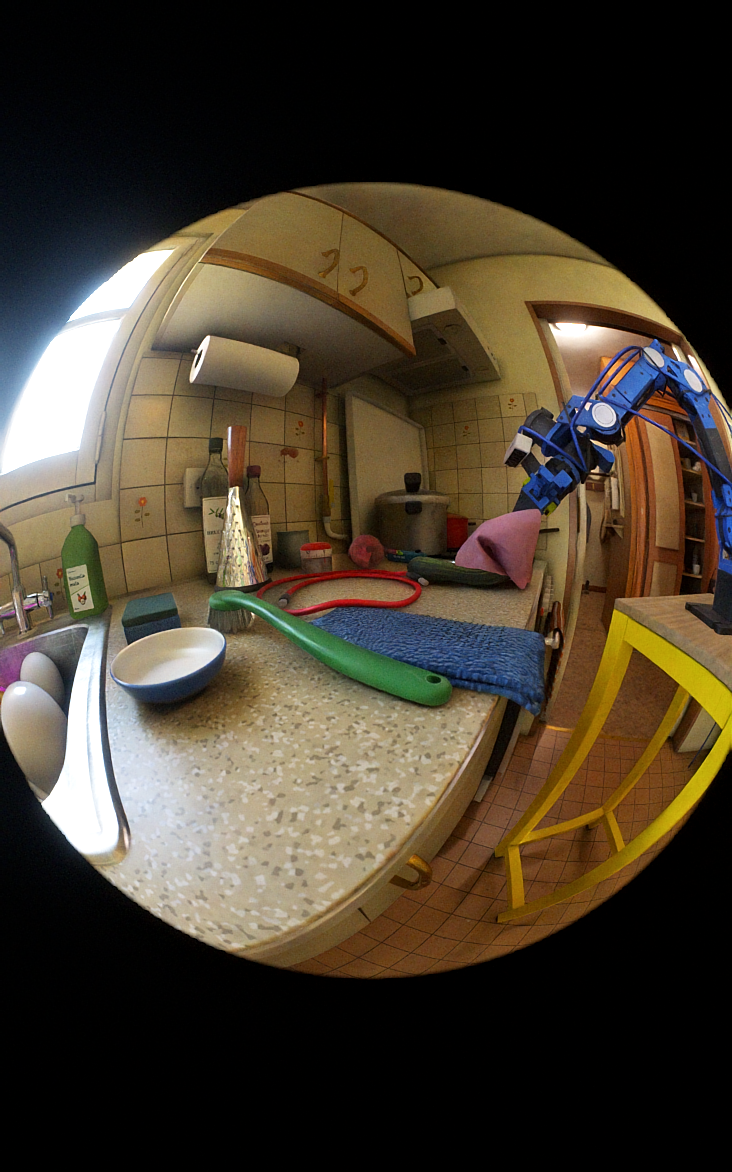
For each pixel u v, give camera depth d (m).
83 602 0.241
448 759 0.097
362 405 0.798
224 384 0.392
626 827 0.272
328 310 0.348
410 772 0.092
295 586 0.396
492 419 0.893
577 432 0.290
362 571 0.515
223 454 0.520
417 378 0.895
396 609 0.303
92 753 0.058
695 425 0.102
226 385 0.399
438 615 0.278
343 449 0.821
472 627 0.219
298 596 0.370
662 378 0.123
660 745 0.281
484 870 0.415
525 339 0.672
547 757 0.851
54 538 0.237
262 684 0.159
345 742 0.112
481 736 0.113
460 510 1.080
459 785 0.098
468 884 0.373
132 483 0.366
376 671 0.149
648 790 0.357
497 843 0.514
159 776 0.070
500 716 0.518
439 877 0.429
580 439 0.280
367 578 0.473
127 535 0.377
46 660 0.140
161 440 0.394
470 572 0.382
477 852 0.499
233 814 0.064
